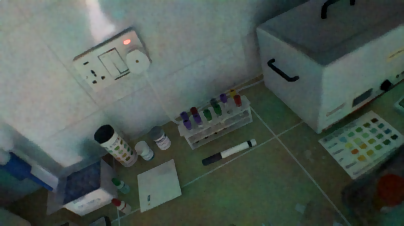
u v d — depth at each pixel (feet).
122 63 1.526
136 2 1.415
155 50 1.662
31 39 1.298
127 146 1.787
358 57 1.145
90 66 1.458
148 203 1.544
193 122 1.751
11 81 1.391
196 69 1.892
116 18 1.429
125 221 1.520
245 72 2.108
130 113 1.918
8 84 1.393
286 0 1.797
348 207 1.096
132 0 1.399
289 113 1.736
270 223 1.227
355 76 1.241
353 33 1.184
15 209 1.915
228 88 2.151
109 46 1.428
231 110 1.831
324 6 1.319
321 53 1.167
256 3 1.722
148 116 2.007
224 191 1.461
